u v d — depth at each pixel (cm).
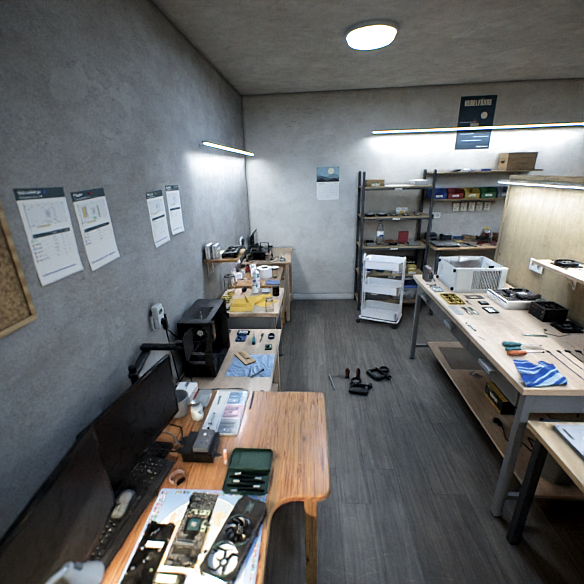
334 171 446.1
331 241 479.4
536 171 429.9
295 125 429.7
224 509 118.1
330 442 243.2
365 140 430.5
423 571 163.1
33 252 104.0
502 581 157.8
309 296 509.6
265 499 121.3
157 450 143.1
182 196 227.5
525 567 162.9
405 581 159.4
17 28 98.3
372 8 202.7
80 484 91.4
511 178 281.9
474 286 267.6
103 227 139.7
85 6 128.9
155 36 188.1
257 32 231.4
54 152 113.0
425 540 176.7
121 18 153.9
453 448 233.8
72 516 87.7
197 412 159.9
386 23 219.8
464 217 455.7
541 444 149.2
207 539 108.5
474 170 415.9
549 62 326.7
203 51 263.5
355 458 228.9
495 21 227.5
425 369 326.1
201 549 105.5
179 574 97.4
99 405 136.0
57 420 113.2
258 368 224.9
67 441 117.8
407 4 199.3
